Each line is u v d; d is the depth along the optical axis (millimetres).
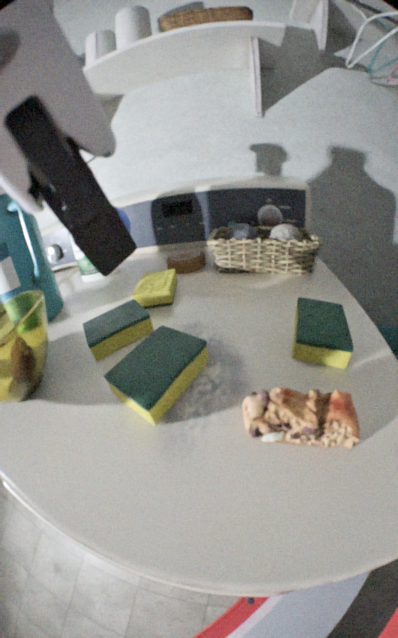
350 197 512
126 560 71
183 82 387
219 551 75
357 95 262
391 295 660
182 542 81
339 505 79
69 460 124
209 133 501
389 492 70
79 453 130
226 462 120
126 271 452
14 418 153
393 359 154
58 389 186
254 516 89
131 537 83
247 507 95
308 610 172
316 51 196
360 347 178
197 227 492
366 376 149
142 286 301
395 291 643
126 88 382
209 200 447
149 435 142
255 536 79
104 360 216
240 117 449
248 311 256
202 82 383
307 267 316
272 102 392
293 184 391
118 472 119
